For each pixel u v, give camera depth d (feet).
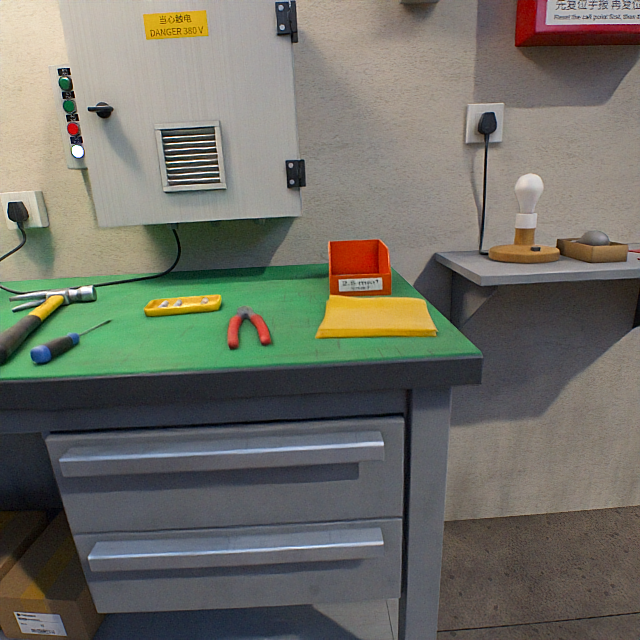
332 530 1.844
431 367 1.539
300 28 3.011
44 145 3.193
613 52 3.104
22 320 1.962
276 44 2.412
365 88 3.142
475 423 4.030
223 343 1.756
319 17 2.993
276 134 2.558
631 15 2.771
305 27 3.009
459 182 3.364
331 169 3.309
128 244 3.437
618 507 4.390
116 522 1.802
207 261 3.497
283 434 1.692
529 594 3.522
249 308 2.107
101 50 2.392
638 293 3.684
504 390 3.933
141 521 1.803
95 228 3.391
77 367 1.580
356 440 1.644
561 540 4.037
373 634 2.709
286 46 2.416
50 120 3.141
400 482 1.777
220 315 2.154
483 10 3.004
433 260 3.547
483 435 4.073
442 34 3.045
